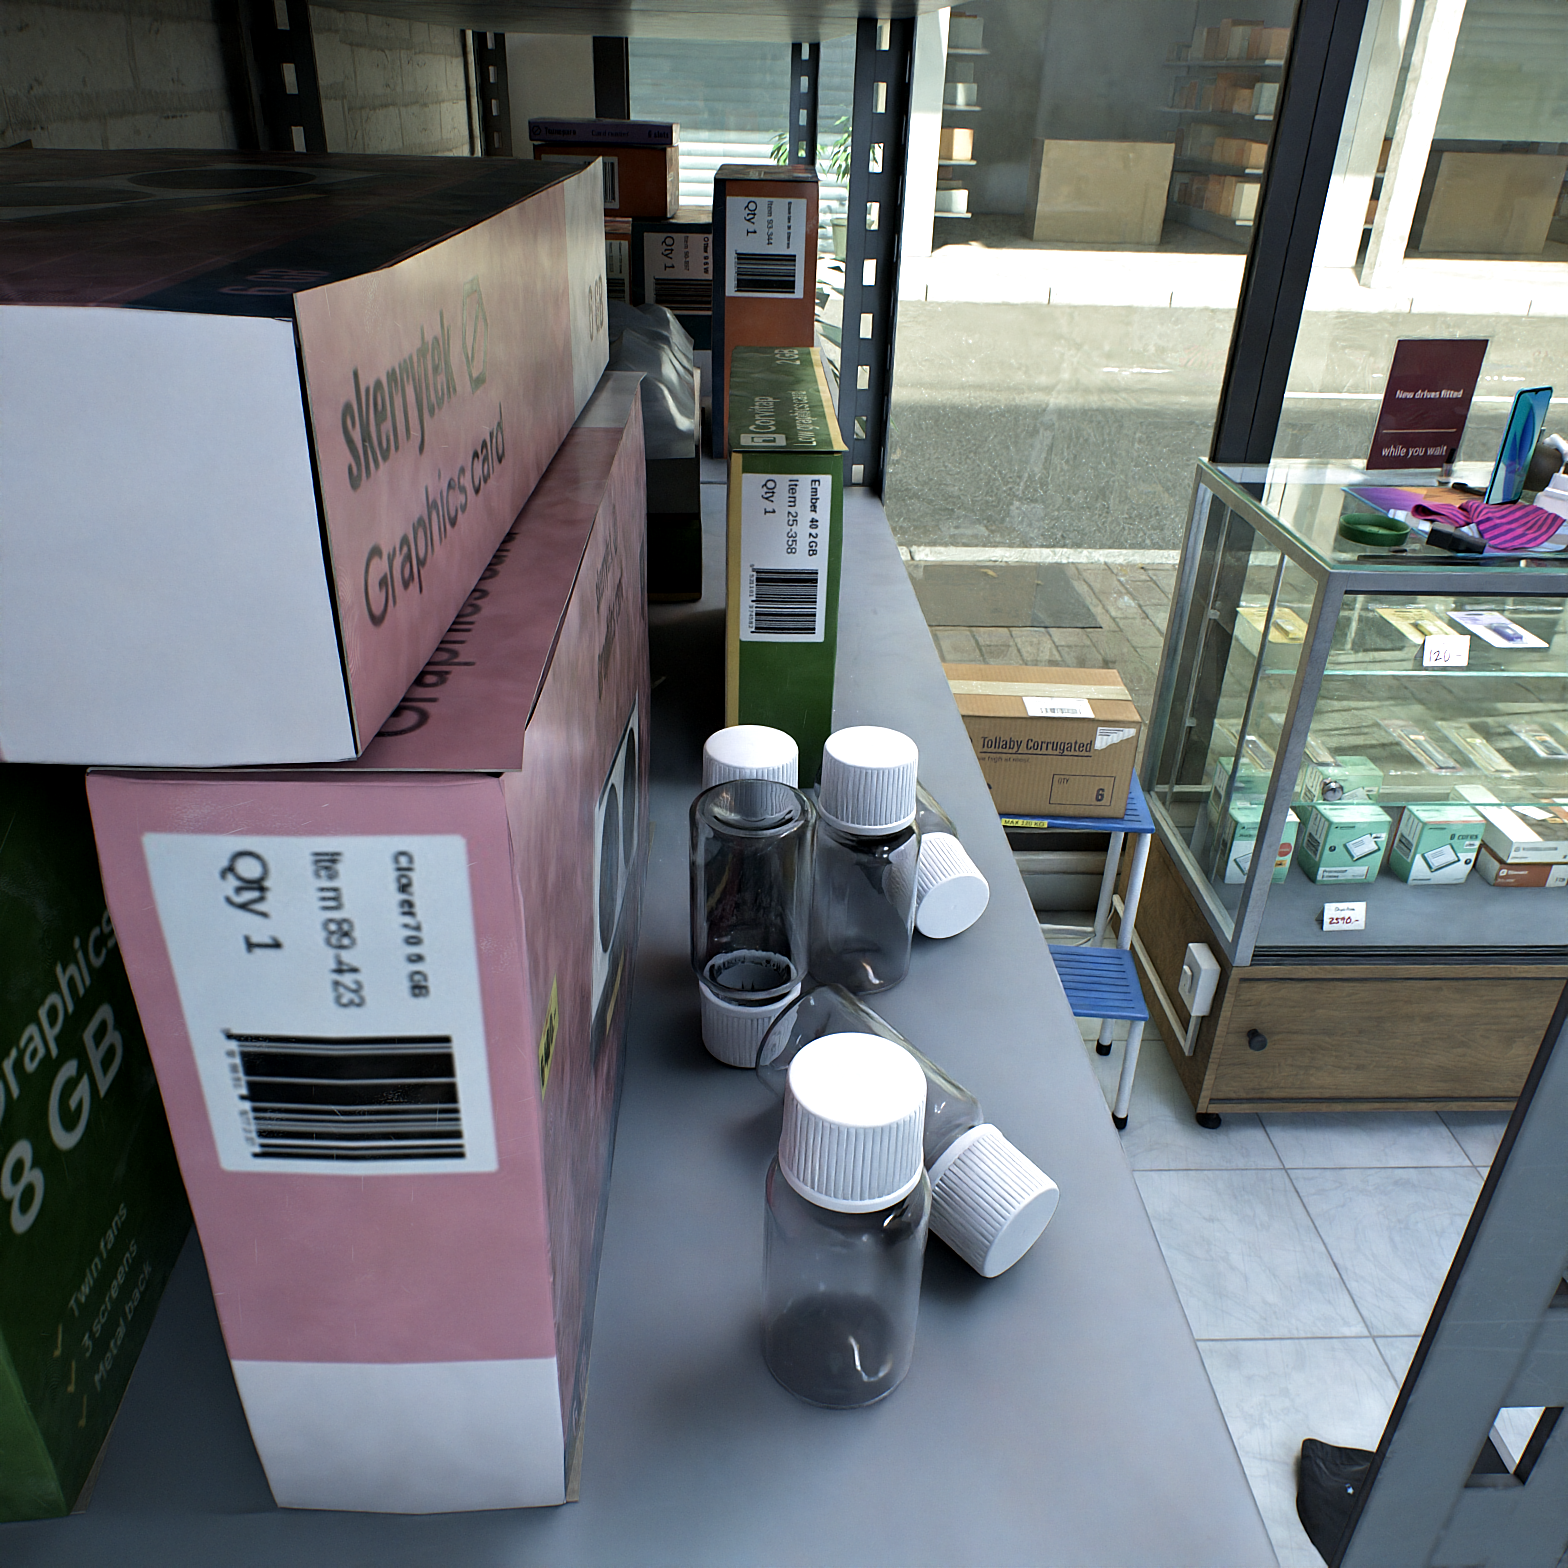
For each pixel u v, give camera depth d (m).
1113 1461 0.305
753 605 0.540
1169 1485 0.300
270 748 0.193
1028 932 0.493
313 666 0.187
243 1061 0.224
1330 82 1.906
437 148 1.467
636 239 1.205
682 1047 0.429
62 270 0.185
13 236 0.210
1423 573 1.577
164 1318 0.332
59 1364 0.279
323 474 0.176
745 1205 0.370
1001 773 1.951
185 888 0.206
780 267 1.002
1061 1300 0.345
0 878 0.257
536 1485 0.286
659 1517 0.290
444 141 1.504
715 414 1.057
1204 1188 1.937
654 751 0.615
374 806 0.201
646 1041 0.431
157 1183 0.332
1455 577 1.581
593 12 0.919
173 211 0.249
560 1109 0.262
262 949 0.212
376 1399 0.267
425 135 1.406
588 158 1.193
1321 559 1.593
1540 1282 0.163
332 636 0.185
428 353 0.226
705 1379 0.321
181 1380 0.316
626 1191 0.374
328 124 1.056
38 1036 0.271
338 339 0.180
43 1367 0.272
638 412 0.449
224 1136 0.232
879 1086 0.283
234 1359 0.261
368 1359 0.261
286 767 0.200
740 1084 0.414
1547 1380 0.172
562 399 0.365
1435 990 1.906
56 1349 0.278
